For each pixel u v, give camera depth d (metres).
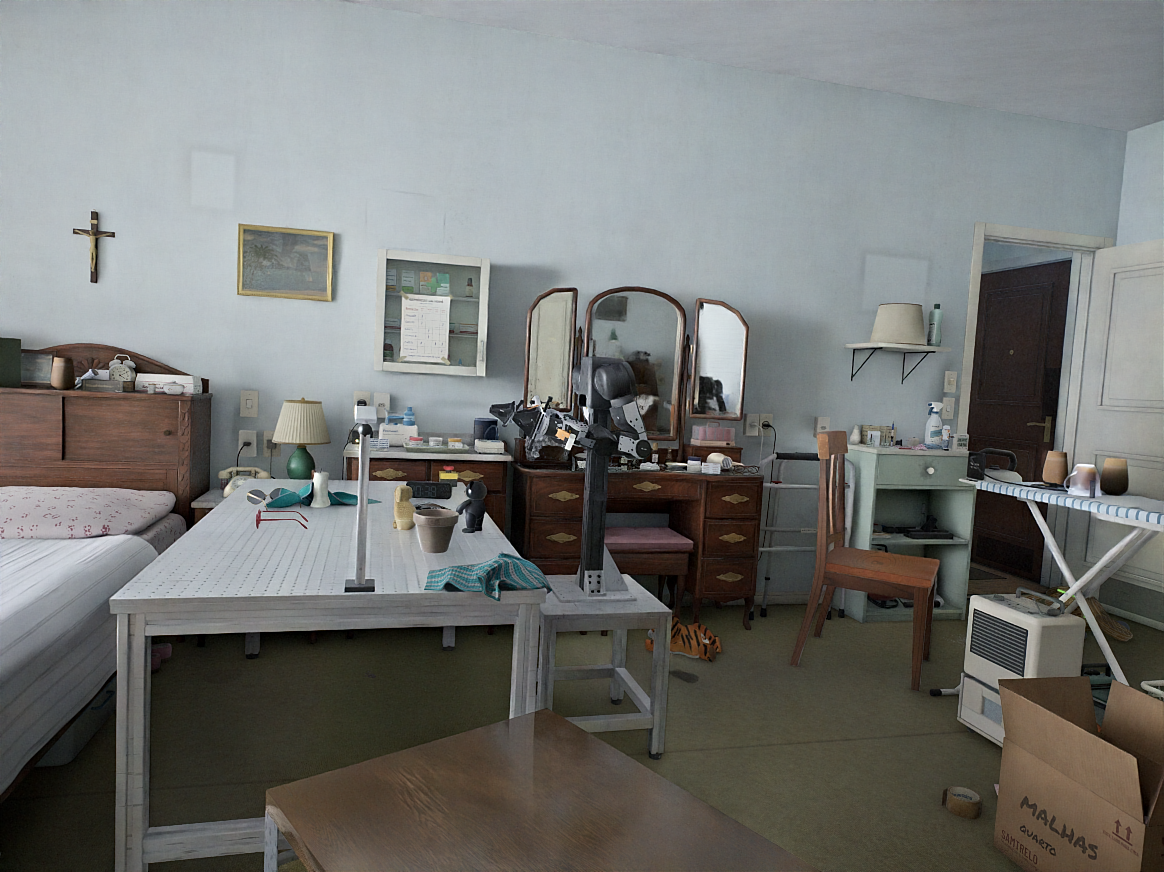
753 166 3.969
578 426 2.205
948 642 3.700
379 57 3.489
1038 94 4.048
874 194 4.151
